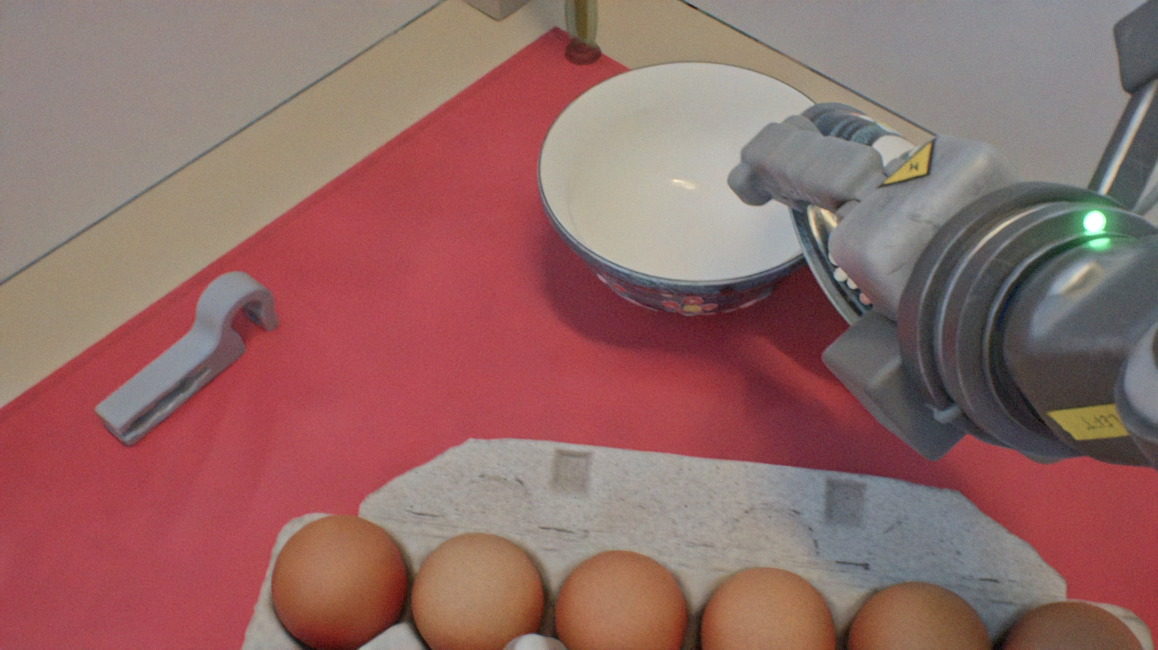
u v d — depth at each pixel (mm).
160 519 457
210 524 454
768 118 509
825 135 461
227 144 586
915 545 397
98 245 547
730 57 613
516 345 502
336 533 385
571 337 504
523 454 413
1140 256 255
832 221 441
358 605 378
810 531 399
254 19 560
